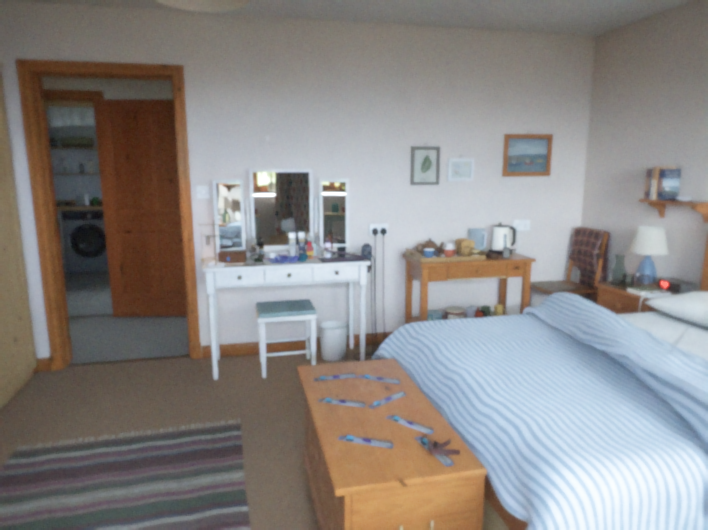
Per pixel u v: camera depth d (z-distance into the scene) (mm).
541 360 2114
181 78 3403
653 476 1373
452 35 3767
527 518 1405
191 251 3617
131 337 4251
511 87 3939
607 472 1362
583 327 2270
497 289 4226
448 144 3910
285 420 2840
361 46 3639
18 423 2819
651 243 3333
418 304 4095
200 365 3640
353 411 1911
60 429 2752
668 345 2134
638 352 1854
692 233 3238
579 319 2390
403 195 3905
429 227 3997
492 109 3937
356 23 3604
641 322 2748
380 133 3781
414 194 3922
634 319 2799
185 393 3187
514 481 1504
